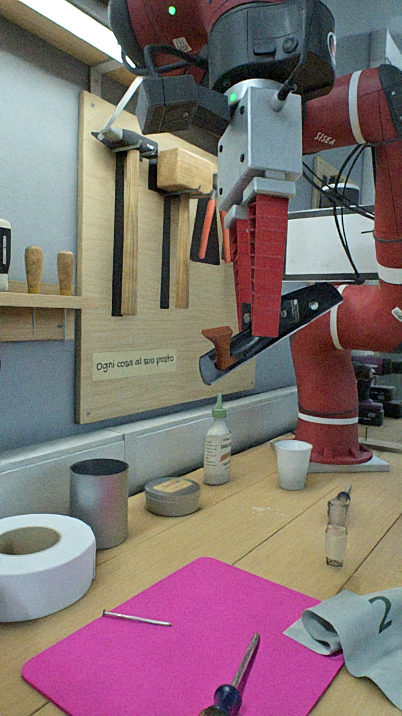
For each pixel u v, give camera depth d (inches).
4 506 27.73
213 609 21.73
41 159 30.70
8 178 28.98
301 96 16.73
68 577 21.71
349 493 37.19
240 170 15.26
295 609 21.93
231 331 14.88
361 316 37.92
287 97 14.67
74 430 34.52
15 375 30.36
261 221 14.86
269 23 15.26
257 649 19.22
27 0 23.89
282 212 15.01
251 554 27.17
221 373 15.31
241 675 17.22
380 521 32.21
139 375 38.61
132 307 34.95
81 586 22.50
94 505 26.83
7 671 17.82
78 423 34.20
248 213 15.49
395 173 30.41
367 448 45.85
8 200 29.09
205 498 35.20
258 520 31.72
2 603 20.49
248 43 15.30
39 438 32.16
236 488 37.44
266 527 30.71
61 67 31.38
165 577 24.22
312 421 44.03
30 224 30.41
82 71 32.74
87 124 32.62
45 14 24.98
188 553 27.04
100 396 35.43
